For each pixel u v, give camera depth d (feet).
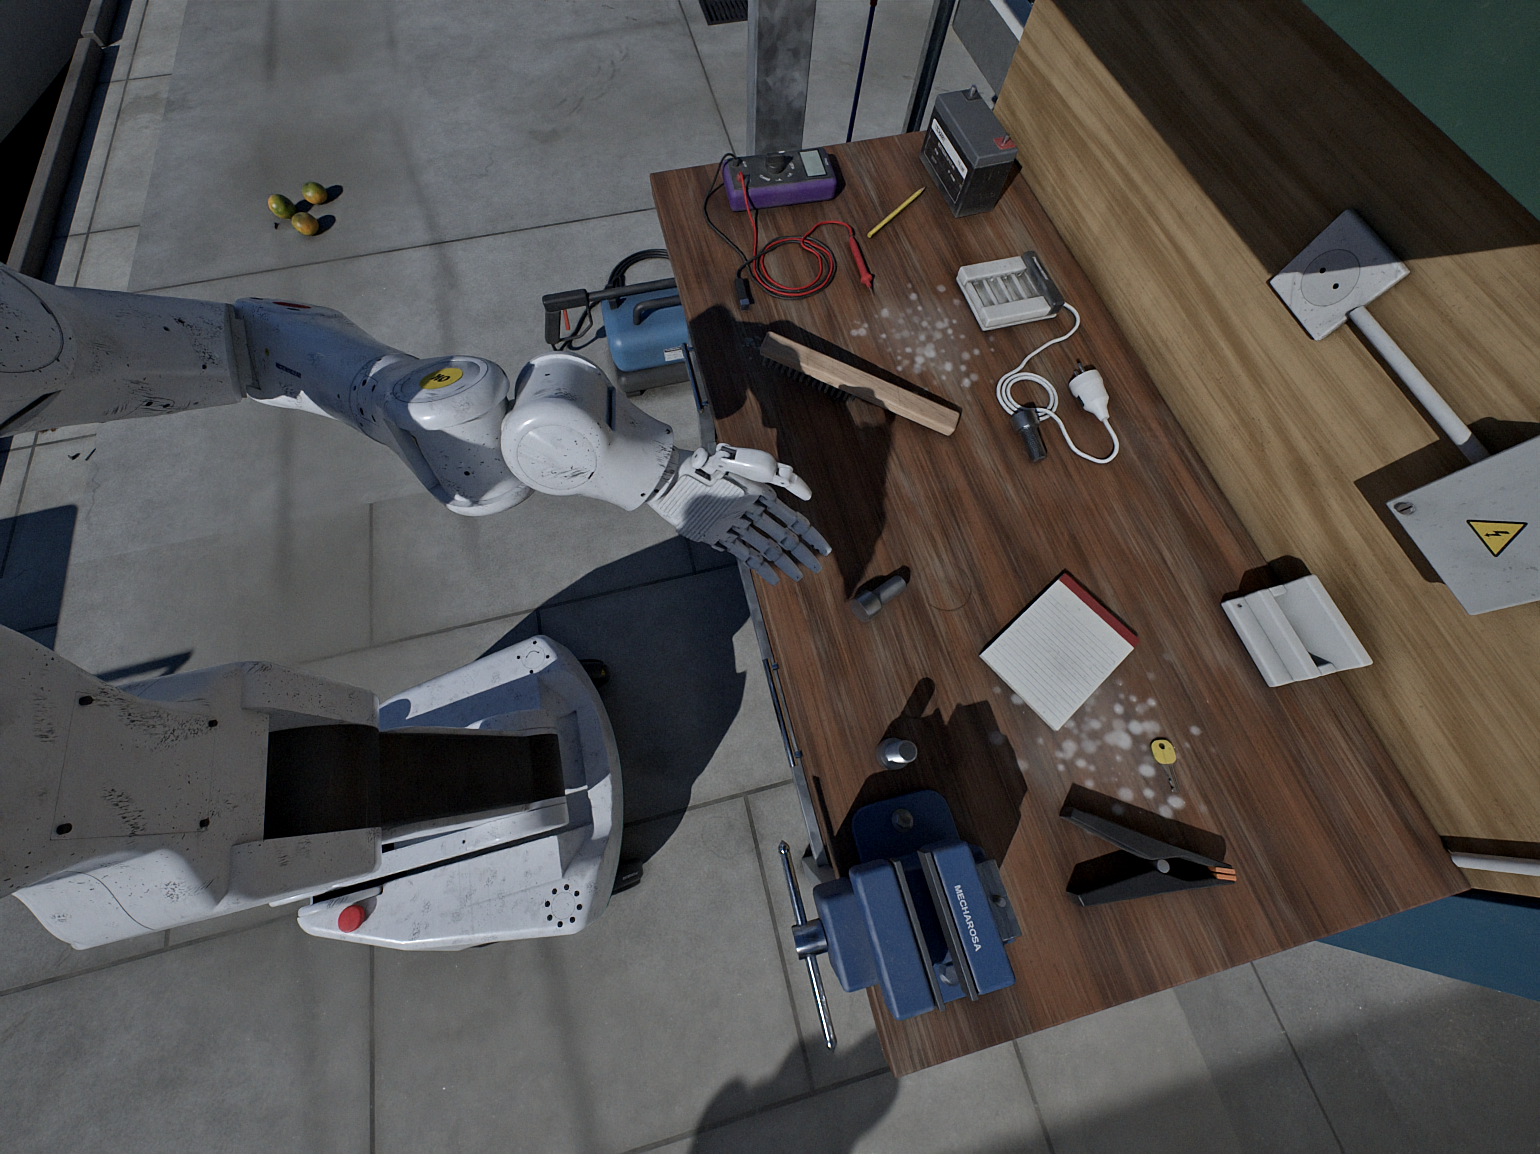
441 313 6.471
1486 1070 3.988
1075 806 1.885
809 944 1.562
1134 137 2.382
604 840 3.484
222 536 5.418
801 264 2.788
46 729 1.069
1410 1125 3.872
